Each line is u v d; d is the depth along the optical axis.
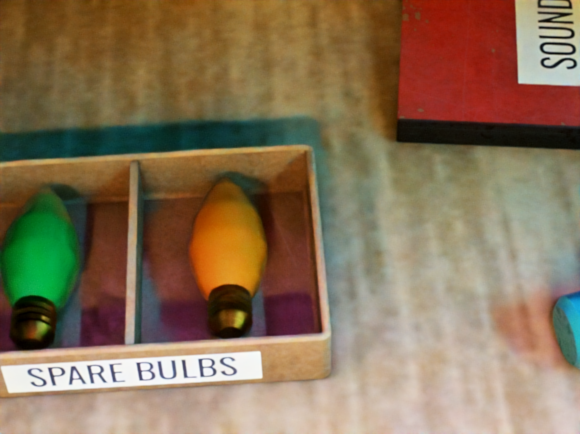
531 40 0.598
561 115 0.568
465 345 0.508
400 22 0.629
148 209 0.553
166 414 0.491
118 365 0.484
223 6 0.639
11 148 0.582
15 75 0.612
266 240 0.519
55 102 0.599
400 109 0.573
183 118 0.591
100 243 0.541
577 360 0.486
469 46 0.597
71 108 0.597
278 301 0.520
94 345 0.509
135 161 0.541
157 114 0.593
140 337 0.508
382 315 0.518
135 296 0.498
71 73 0.612
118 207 0.554
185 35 0.626
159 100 0.599
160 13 0.637
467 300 0.522
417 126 0.569
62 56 0.619
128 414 0.492
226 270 0.496
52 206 0.522
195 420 0.489
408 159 0.571
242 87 0.603
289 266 0.531
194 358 0.484
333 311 0.520
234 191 0.526
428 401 0.492
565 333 0.491
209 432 0.486
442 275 0.530
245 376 0.493
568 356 0.495
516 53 0.594
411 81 0.584
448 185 0.561
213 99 0.598
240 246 0.502
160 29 0.630
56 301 0.499
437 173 0.566
